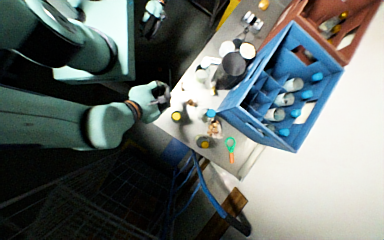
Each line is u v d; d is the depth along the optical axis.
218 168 0.930
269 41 0.468
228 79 0.458
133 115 0.258
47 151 1.355
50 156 1.360
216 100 0.620
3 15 0.151
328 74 0.425
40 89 1.315
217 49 0.608
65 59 0.270
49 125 0.121
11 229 1.349
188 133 0.615
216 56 0.610
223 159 0.637
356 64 0.407
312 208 0.293
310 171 0.352
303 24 0.369
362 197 0.229
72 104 0.155
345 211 0.238
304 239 0.269
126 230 0.565
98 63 0.364
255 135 0.501
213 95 0.617
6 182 1.322
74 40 0.251
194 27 1.444
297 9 0.383
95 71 0.395
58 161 1.372
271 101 0.529
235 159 0.643
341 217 0.238
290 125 0.465
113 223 0.558
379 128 0.264
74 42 0.256
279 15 0.630
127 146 1.441
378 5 0.389
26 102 0.106
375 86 0.318
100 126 0.170
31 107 0.109
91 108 0.180
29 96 0.114
